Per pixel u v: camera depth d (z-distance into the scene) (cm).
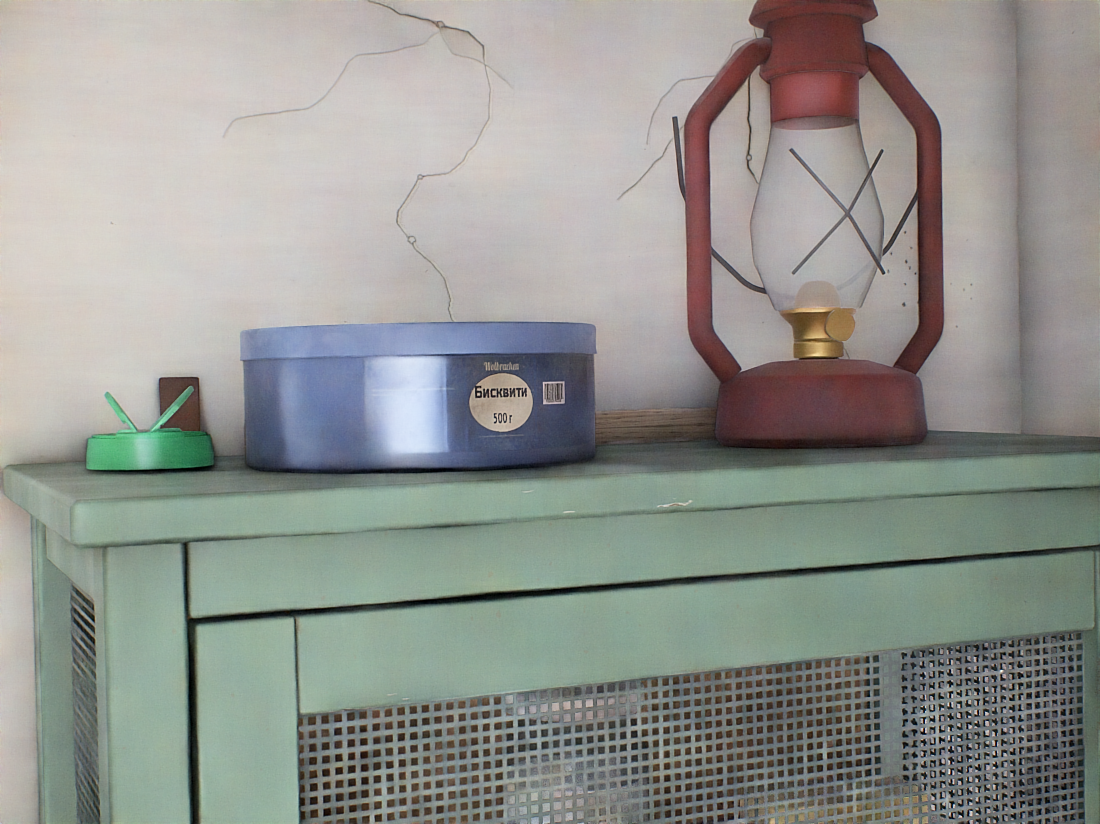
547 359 79.3
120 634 65.9
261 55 99.2
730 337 113.4
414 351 76.1
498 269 106.0
